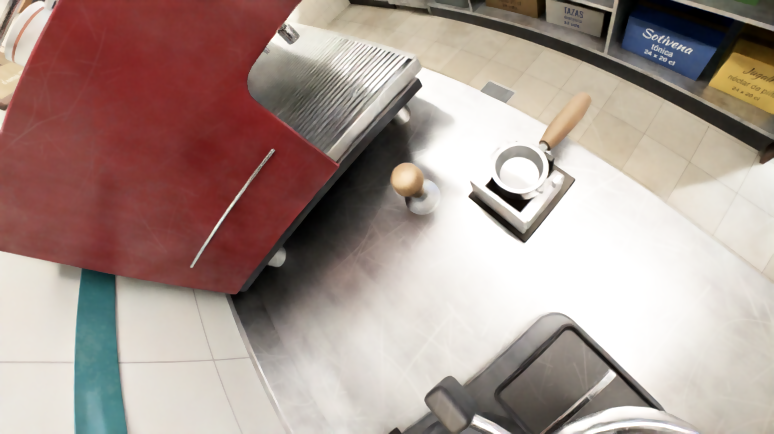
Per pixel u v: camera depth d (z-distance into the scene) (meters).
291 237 0.546
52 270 0.227
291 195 0.395
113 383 0.204
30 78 0.125
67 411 0.151
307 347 0.446
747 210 0.640
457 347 0.335
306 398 0.396
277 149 0.332
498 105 0.414
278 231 0.423
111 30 0.147
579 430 0.093
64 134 0.164
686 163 0.818
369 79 0.452
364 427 0.352
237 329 0.432
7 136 0.131
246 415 0.305
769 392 0.135
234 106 0.263
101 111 0.178
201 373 0.308
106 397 0.187
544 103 1.250
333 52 0.497
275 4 0.218
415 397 0.336
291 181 0.379
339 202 0.512
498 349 0.309
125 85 0.180
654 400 0.174
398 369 0.362
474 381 0.273
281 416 0.337
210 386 0.303
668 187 0.844
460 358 0.328
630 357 0.227
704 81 0.733
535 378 0.241
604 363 0.210
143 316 0.302
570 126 0.300
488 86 1.458
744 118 0.622
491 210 0.366
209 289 0.402
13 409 0.118
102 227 0.234
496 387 0.259
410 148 0.472
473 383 0.273
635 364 0.221
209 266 0.375
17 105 0.127
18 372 0.137
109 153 0.202
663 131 0.900
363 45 0.457
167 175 0.258
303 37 0.597
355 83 0.426
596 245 0.287
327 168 0.405
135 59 0.174
